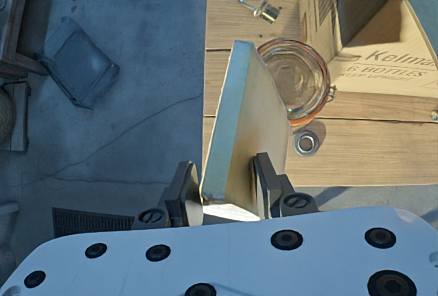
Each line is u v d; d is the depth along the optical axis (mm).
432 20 116
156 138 1345
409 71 284
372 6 163
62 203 1392
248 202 132
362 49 231
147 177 1349
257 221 58
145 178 1350
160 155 1343
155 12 1347
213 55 452
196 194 127
